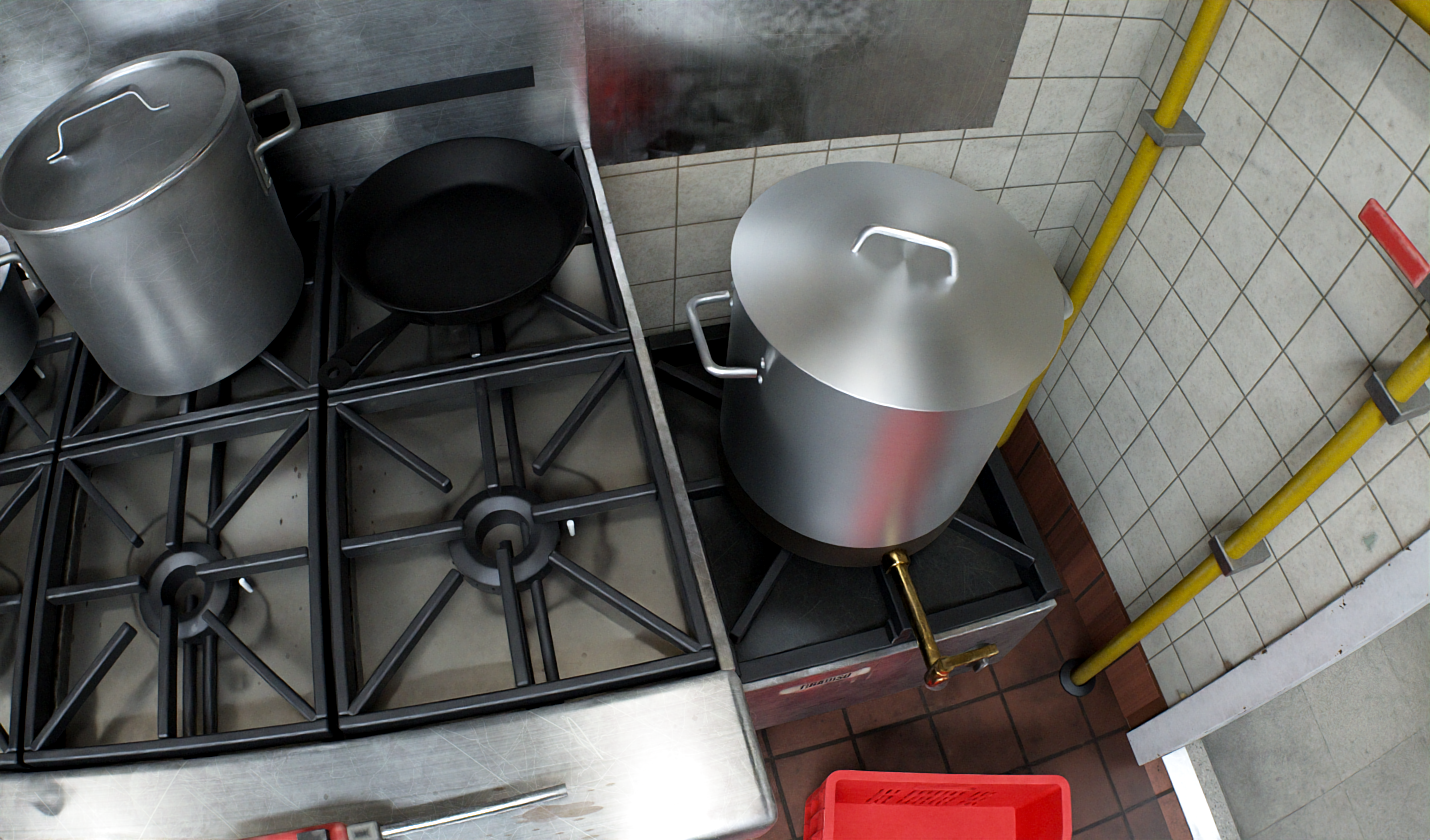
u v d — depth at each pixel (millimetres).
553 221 874
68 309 637
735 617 1133
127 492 735
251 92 793
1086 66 1108
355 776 553
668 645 679
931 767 1416
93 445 702
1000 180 1274
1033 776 1203
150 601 645
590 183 917
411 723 591
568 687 602
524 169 892
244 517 728
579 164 934
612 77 973
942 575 1174
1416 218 720
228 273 682
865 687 1205
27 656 584
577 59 876
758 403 927
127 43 696
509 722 585
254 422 728
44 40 655
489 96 886
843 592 1157
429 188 896
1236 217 1015
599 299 889
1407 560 788
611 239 890
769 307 847
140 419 785
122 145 598
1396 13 668
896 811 1356
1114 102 1178
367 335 683
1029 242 924
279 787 543
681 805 555
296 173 894
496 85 873
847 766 1418
